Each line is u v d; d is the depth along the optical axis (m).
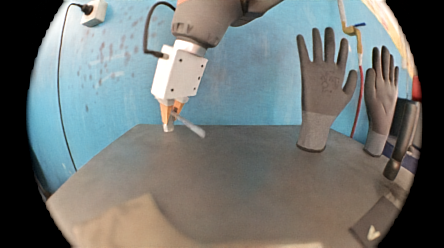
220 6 0.159
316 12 0.324
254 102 0.394
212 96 0.374
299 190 0.127
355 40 0.369
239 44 0.341
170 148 0.216
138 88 0.338
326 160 0.184
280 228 0.084
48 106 0.262
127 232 0.055
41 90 0.225
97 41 0.265
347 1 0.304
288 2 0.310
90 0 0.194
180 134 0.279
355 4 0.307
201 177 0.153
